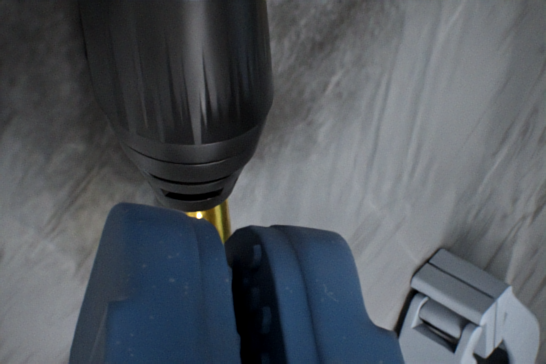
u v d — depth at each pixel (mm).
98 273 109
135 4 149
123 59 158
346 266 105
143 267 96
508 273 409
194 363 89
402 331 338
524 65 328
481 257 376
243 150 172
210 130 164
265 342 101
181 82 157
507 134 342
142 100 162
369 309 320
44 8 167
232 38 154
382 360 97
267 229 111
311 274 102
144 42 154
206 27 151
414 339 335
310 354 95
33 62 170
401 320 344
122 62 159
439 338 334
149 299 93
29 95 173
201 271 98
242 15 153
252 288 106
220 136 165
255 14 156
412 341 336
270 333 100
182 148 167
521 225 395
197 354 90
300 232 109
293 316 98
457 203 335
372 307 321
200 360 90
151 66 156
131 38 154
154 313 92
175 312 93
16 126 174
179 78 157
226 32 153
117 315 91
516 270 415
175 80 157
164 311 92
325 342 96
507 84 324
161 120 163
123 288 96
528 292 443
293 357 94
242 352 108
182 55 154
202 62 155
